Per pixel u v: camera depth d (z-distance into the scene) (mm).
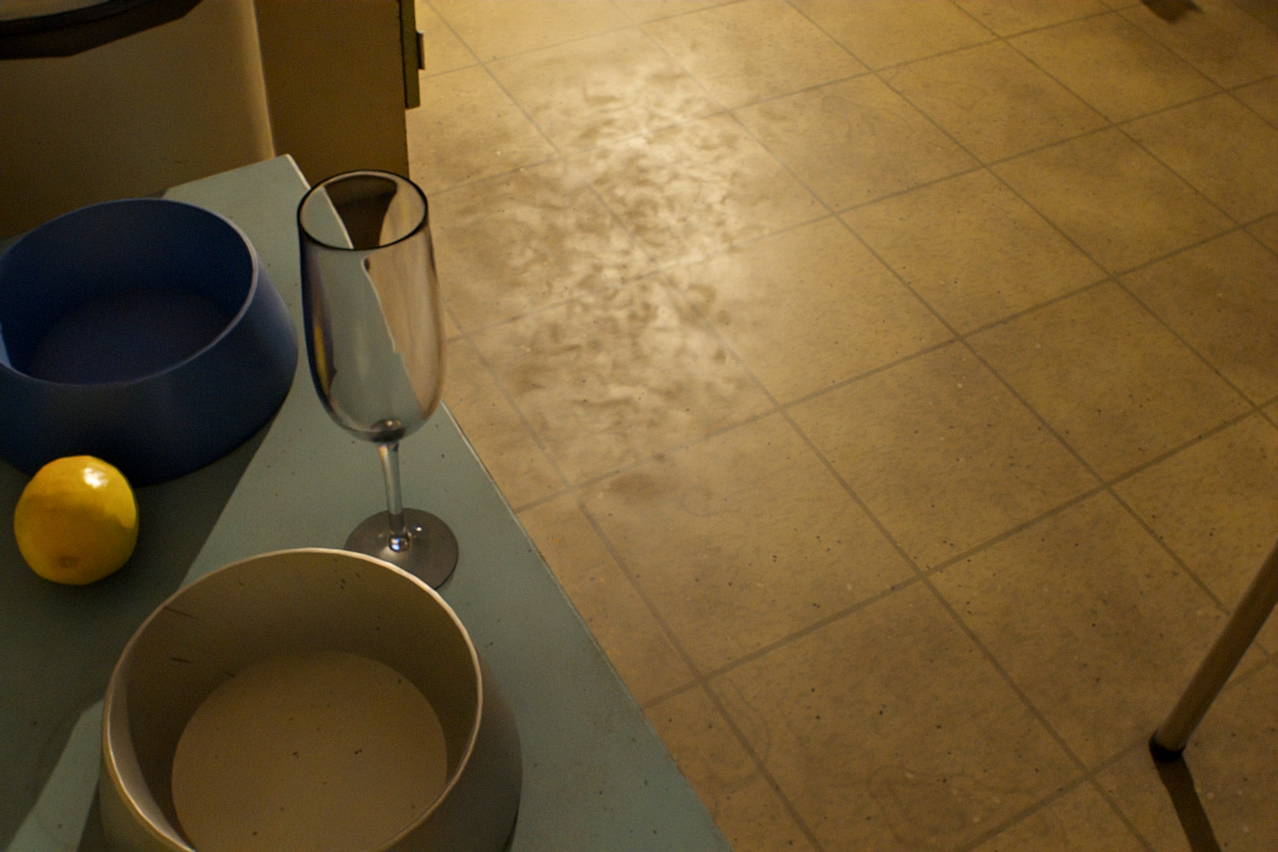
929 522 1245
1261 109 1787
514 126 1646
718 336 1404
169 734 591
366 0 1324
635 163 1605
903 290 1470
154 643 581
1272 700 1121
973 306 1458
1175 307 1478
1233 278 1521
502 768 573
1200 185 1646
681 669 1122
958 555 1219
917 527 1240
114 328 781
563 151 1615
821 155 1636
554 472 1265
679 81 1734
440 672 605
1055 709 1109
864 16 1880
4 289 741
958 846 1019
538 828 586
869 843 1019
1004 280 1492
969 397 1361
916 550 1221
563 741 617
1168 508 1270
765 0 1894
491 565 685
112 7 831
